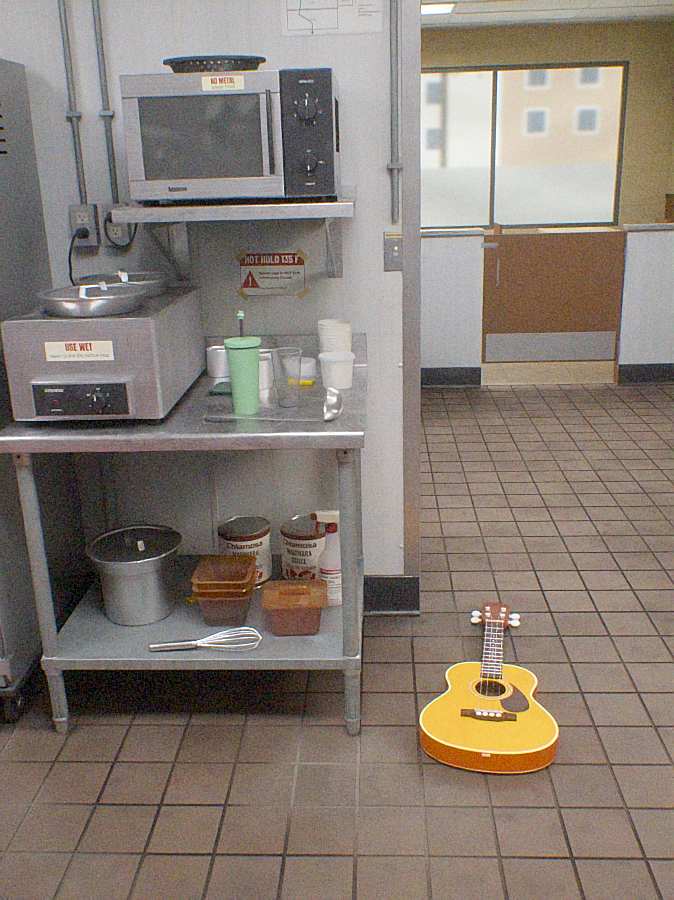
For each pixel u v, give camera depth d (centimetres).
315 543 259.3
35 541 219.3
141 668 228.9
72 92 248.6
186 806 209.8
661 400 543.4
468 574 322.8
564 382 594.0
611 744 227.2
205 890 185.6
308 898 182.3
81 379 206.5
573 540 348.7
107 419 211.4
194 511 289.1
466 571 325.9
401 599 294.3
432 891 183.1
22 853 197.3
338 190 230.3
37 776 221.7
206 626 243.5
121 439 206.1
